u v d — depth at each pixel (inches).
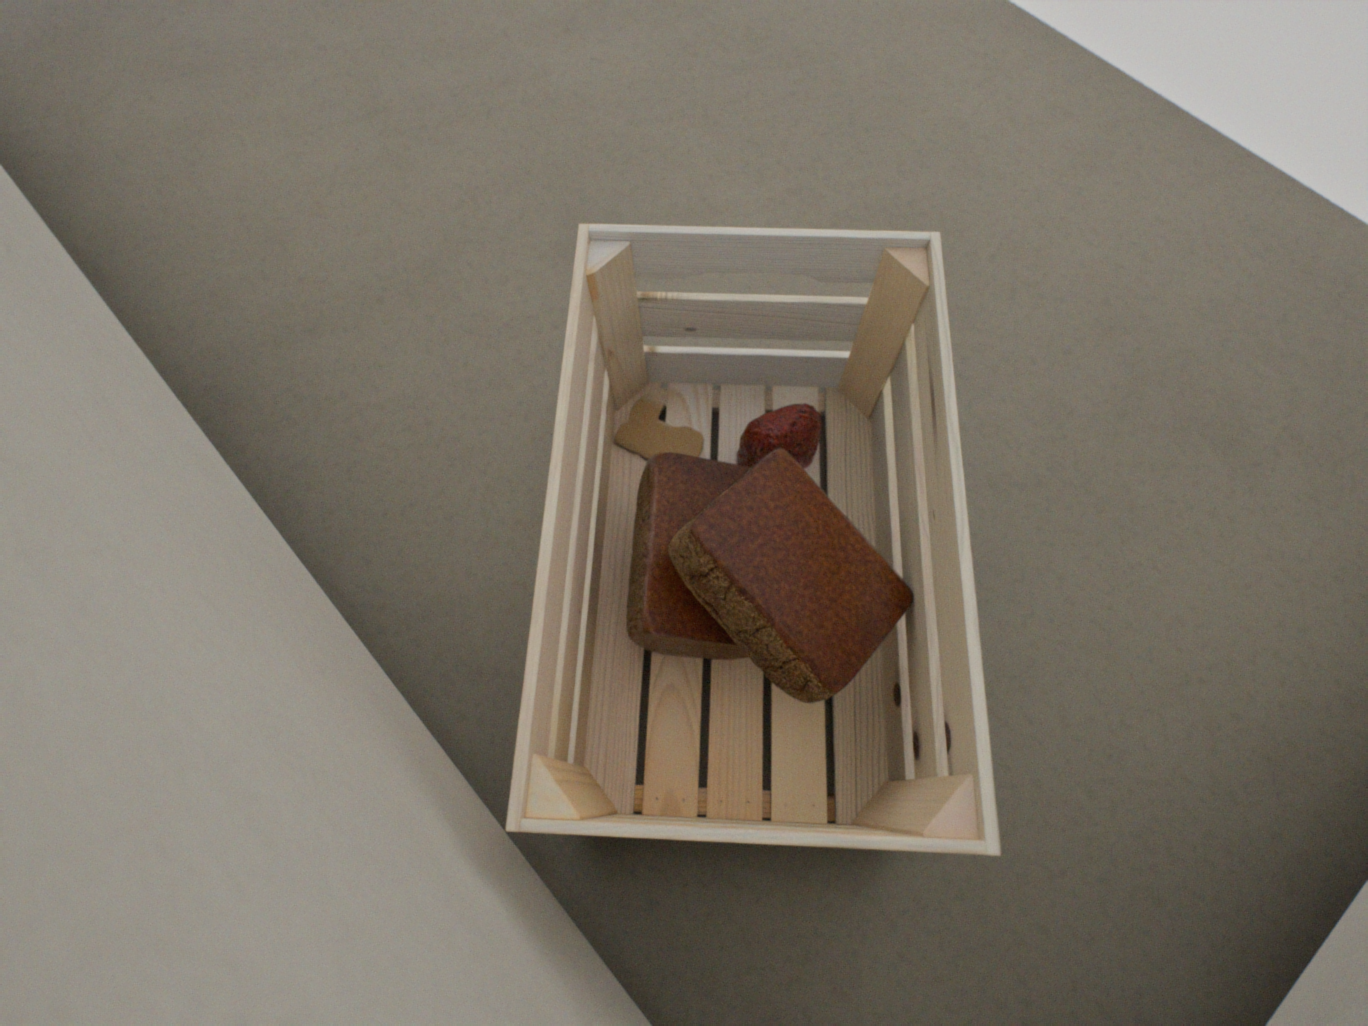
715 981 27.02
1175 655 30.96
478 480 34.32
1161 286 37.59
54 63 44.59
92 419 19.38
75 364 21.71
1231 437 34.51
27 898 7.21
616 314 28.78
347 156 41.57
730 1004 26.76
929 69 43.28
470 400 35.85
